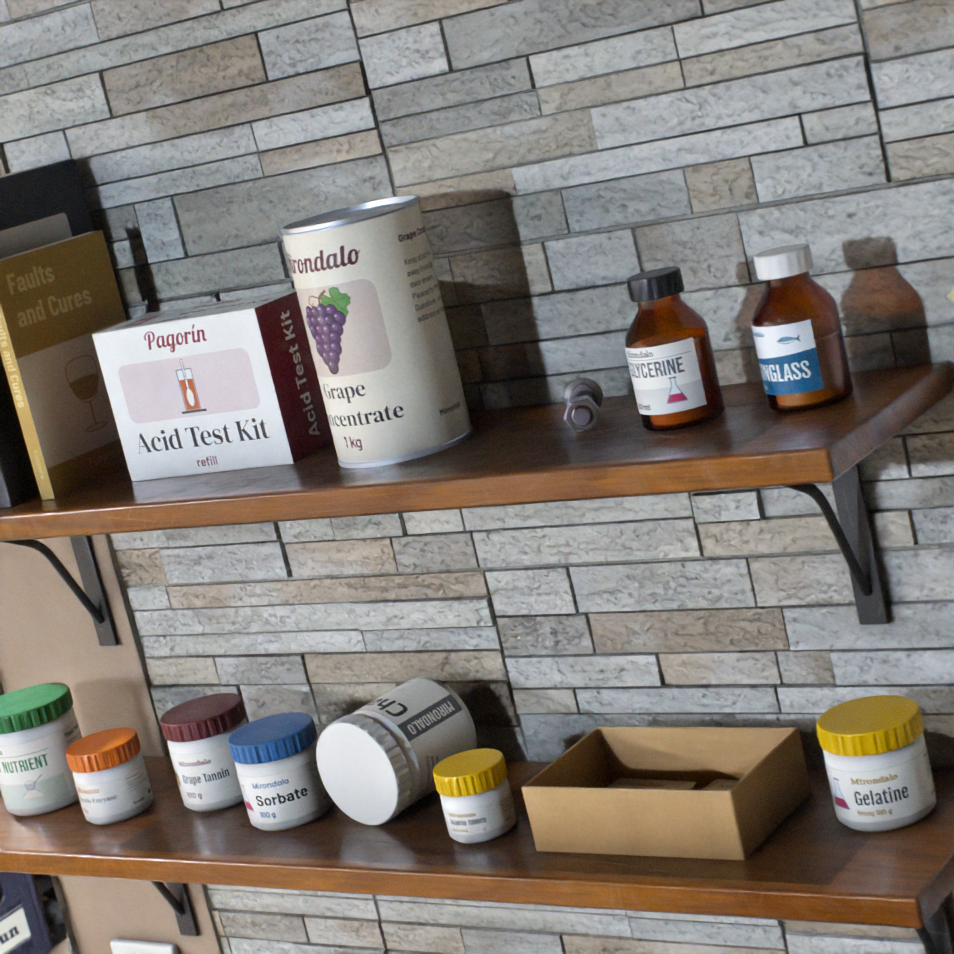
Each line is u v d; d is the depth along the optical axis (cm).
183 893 197.8
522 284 157.8
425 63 156.3
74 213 176.3
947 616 146.7
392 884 155.1
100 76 174.0
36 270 167.7
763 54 141.7
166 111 171.2
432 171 159.3
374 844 160.6
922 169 138.0
